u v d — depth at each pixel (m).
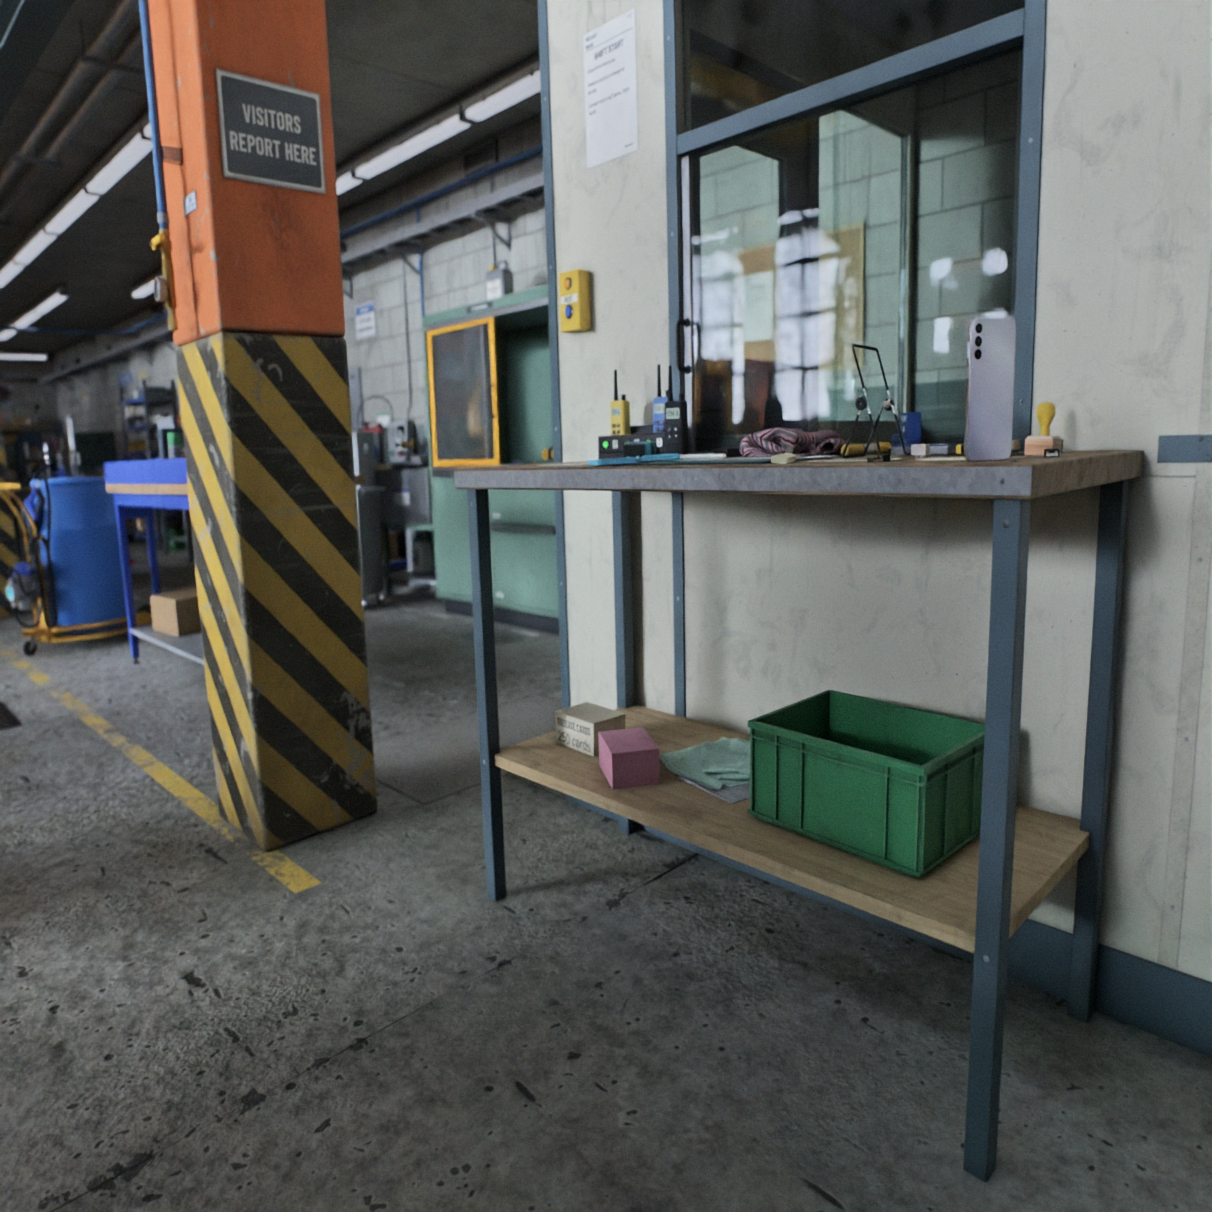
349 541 2.730
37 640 5.670
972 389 1.244
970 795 1.632
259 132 2.414
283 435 2.549
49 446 17.299
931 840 1.541
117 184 7.044
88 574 5.673
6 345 15.675
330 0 4.357
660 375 2.295
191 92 2.342
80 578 5.650
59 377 15.993
